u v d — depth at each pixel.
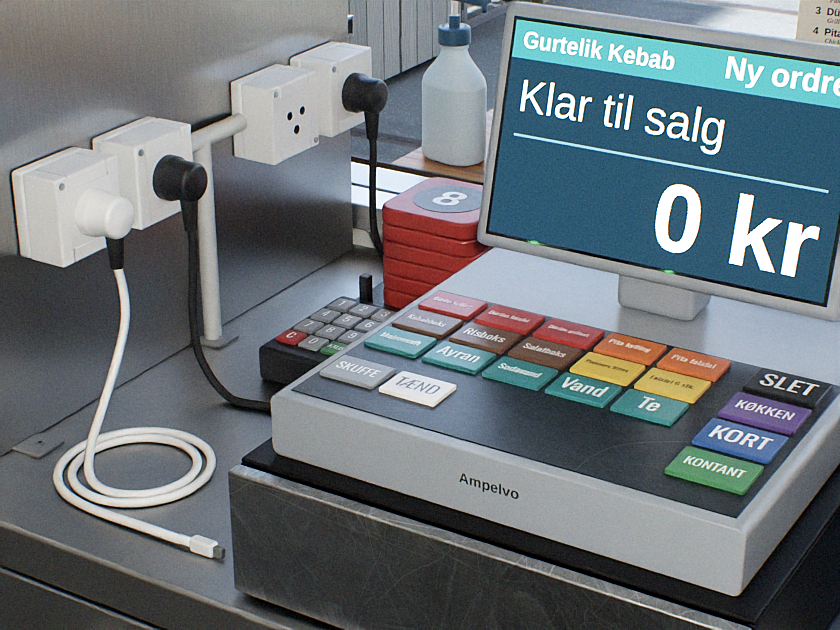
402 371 1.105
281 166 1.551
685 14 6.135
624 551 0.979
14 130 1.240
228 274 1.515
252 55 1.475
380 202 1.680
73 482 1.255
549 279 1.255
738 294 1.133
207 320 1.484
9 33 1.214
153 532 1.192
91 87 1.302
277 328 1.520
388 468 1.054
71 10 1.265
